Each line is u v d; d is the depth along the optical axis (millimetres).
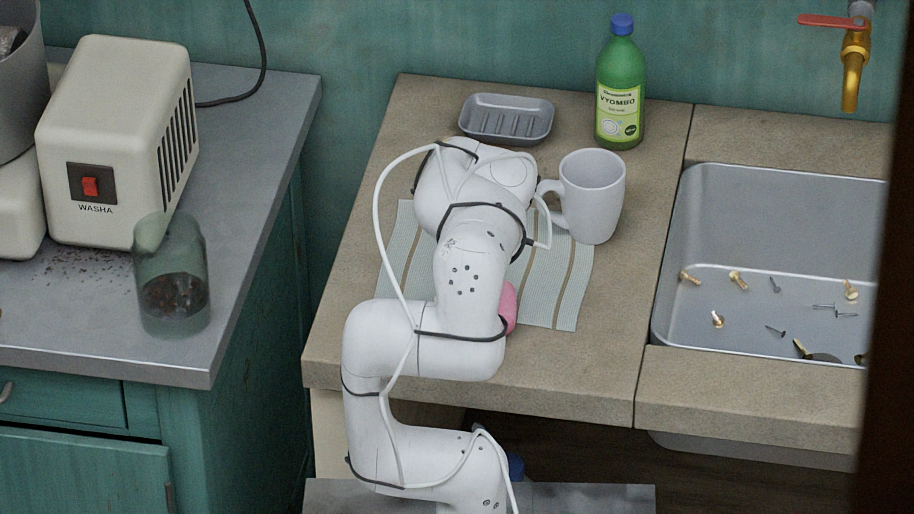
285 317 3823
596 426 3955
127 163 3314
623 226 3437
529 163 3013
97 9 3726
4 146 3374
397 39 3660
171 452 3426
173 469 3446
